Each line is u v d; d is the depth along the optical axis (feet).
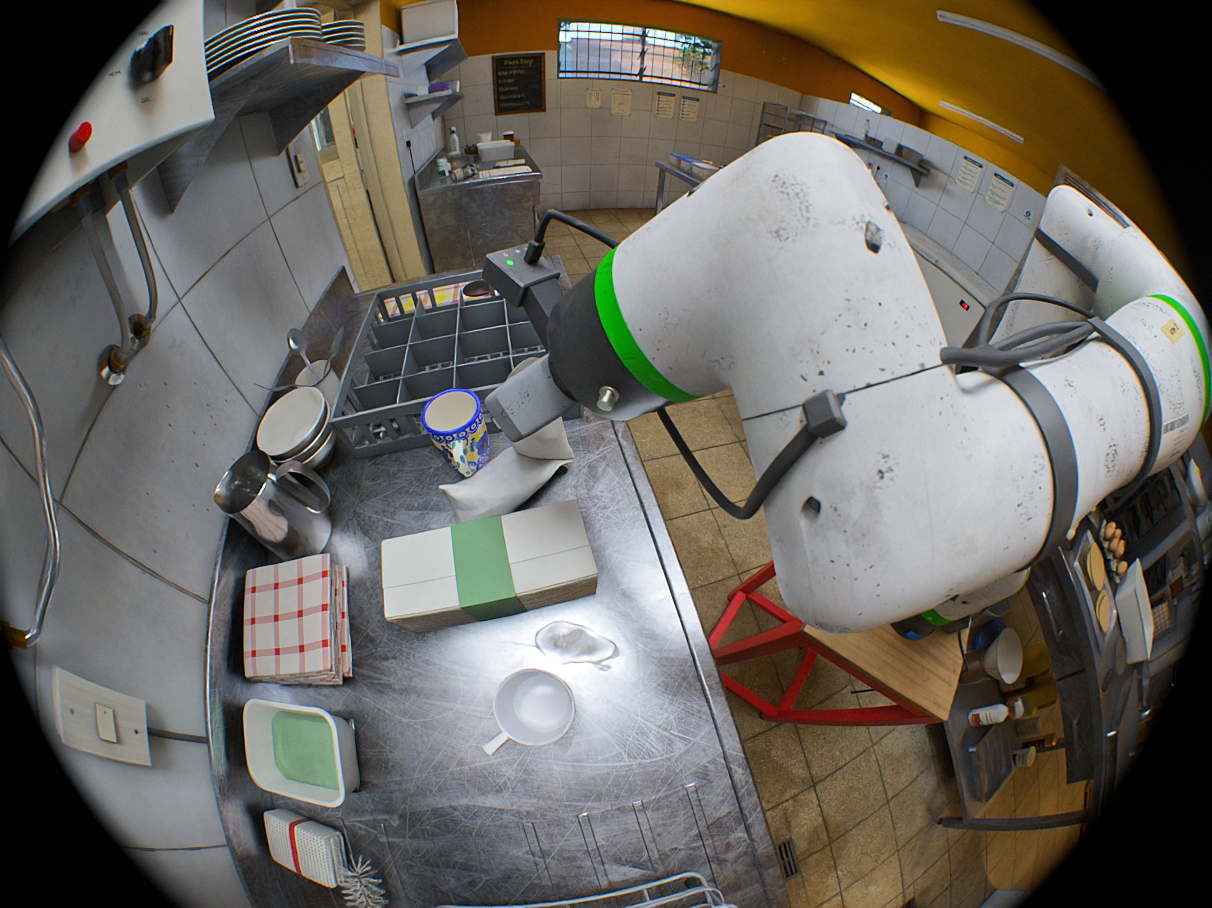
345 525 1.516
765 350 0.400
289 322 1.854
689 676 1.205
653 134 10.152
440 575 1.151
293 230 1.787
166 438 0.815
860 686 3.257
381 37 2.433
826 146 0.306
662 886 0.672
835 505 0.361
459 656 1.221
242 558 1.166
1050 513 0.224
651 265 0.485
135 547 0.566
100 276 0.344
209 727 0.581
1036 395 0.251
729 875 0.682
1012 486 0.252
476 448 1.542
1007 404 0.280
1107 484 0.179
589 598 1.394
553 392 0.846
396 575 1.135
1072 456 0.200
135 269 0.531
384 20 2.317
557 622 1.330
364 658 1.163
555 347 0.693
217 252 1.058
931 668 1.267
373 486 1.658
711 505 4.867
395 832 0.740
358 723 0.994
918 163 5.905
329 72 0.920
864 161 7.967
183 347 0.913
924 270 6.050
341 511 1.559
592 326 0.607
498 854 0.752
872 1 2.034
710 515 4.772
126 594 0.462
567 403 0.862
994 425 0.282
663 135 10.225
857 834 1.996
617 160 10.812
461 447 1.423
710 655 1.245
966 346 5.670
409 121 4.553
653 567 1.479
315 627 1.054
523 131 9.261
